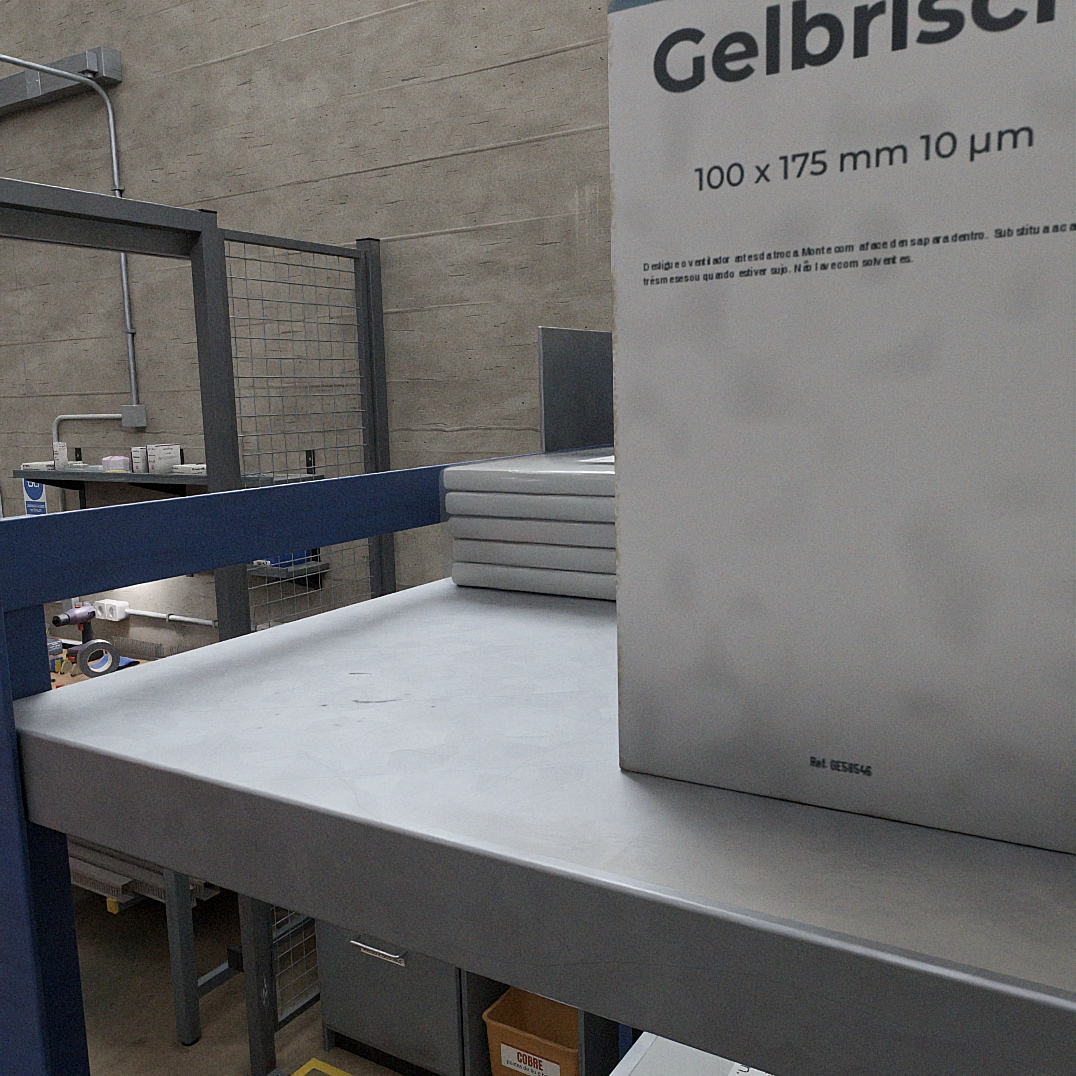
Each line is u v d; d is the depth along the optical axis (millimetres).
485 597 480
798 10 209
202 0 3272
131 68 3492
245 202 3295
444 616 441
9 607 328
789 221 216
